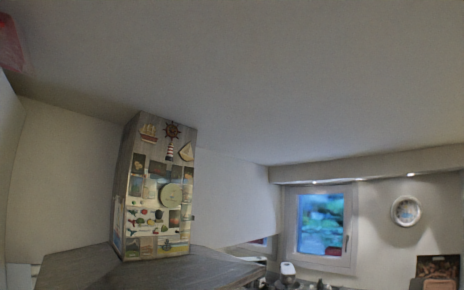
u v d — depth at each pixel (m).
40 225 0.488
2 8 0.150
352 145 0.997
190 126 0.842
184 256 0.700
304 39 0.323
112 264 0.492
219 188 1.305
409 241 1.044
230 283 0.606
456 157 0.768
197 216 1.127
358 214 1.394
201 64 0.421
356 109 0.578
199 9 0.267
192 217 0.790
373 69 0.368
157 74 0.455
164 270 0.565
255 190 1.625
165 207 0.693
